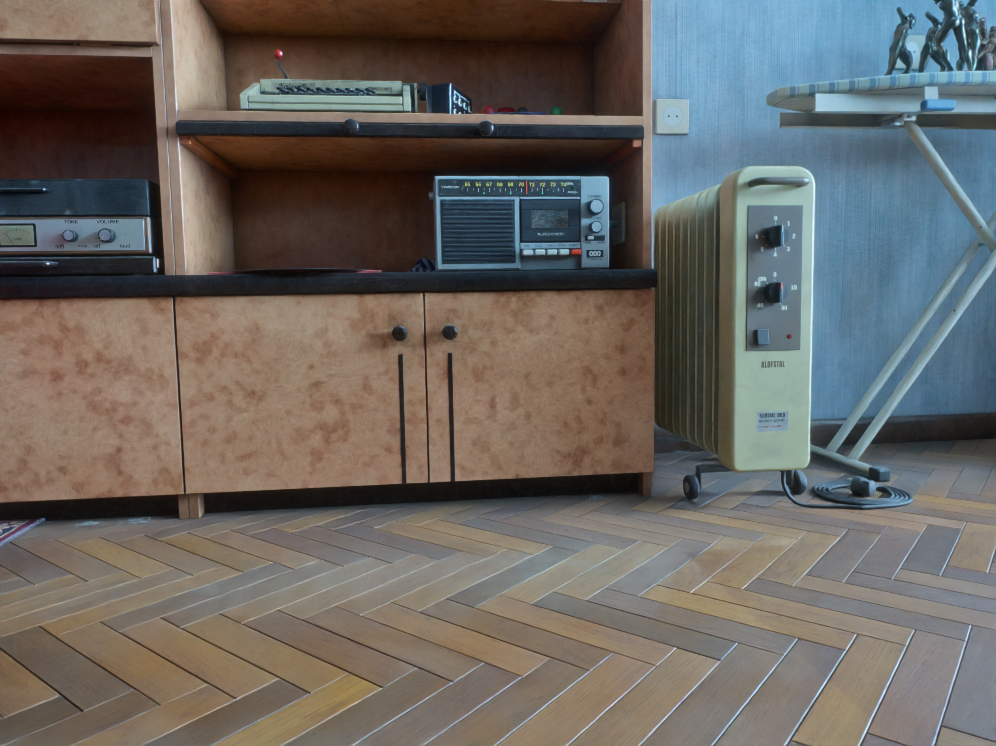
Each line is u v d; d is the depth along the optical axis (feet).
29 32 4.115
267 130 4.319
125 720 2.322
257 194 5.589
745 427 4.380
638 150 4.750
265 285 4.344
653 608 3.090
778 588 3.280
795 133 6.148
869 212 6.289
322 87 4.805
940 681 2.469
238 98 5.513
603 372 4.690
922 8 6.188
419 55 5.645
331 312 4.451
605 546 3.879
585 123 4.604
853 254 6.304
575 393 4.680
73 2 4.129
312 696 2.444
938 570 3.458
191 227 4.528
